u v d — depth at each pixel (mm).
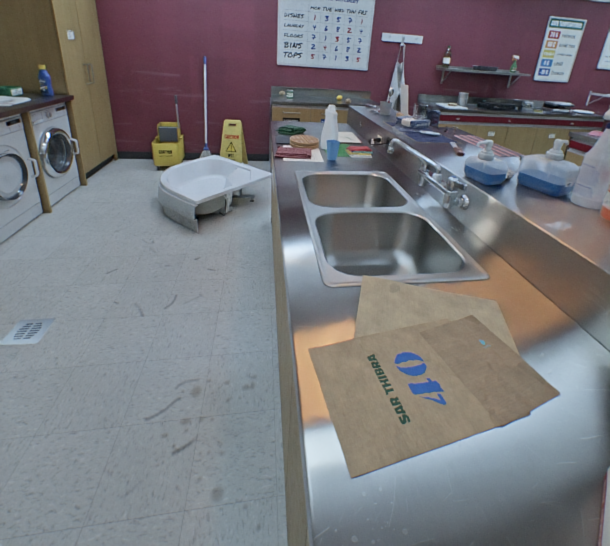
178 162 4033
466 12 4411
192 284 2162
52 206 3021
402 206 1279
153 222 2873
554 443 503
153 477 1189
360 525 400
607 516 399
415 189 1462
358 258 1244
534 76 4859
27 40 3011
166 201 2870
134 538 1040
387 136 1892
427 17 4355
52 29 3012
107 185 3535
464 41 4540
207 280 2209
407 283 839
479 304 783
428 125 2053
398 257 1265
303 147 1927
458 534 398
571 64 4894
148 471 1205
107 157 4014
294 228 1066
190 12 3915
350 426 505
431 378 591
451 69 4398
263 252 2558
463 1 4357
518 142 4506
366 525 401
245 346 1739
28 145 2691
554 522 415
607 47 4891
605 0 4627
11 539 1021
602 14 4717
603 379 614
